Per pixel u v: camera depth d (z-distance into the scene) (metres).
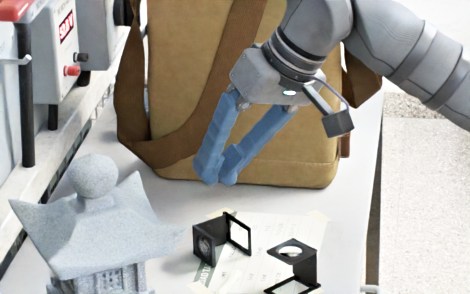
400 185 3.773
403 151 3.974
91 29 1.864
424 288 3.269
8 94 1.699
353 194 1.874
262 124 1.502
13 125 1.725
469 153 3.948
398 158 3.931
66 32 1.771
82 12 1.855
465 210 3.627
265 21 1.802
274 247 1.628
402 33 1.367
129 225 1.359
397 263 3.382
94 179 1.342
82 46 1.878
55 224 1.371
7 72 1.692
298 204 1.851
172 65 1.856
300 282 1.659
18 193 1.665
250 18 1.802
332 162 1.870
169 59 1.853
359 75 1.864
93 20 1.858
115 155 2.012
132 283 1.402
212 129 1.457
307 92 1.415
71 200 1.384
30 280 1.686
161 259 1.725
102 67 1.887
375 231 2.753
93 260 1.328
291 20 1.385
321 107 1.405
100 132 2.089
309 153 1.866
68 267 1.313
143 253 1.346
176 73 1.859
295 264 1.660
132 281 1.401
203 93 1.860
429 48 1.372
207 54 1.837
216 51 1.833
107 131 2.092
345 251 1.730
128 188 1.442
